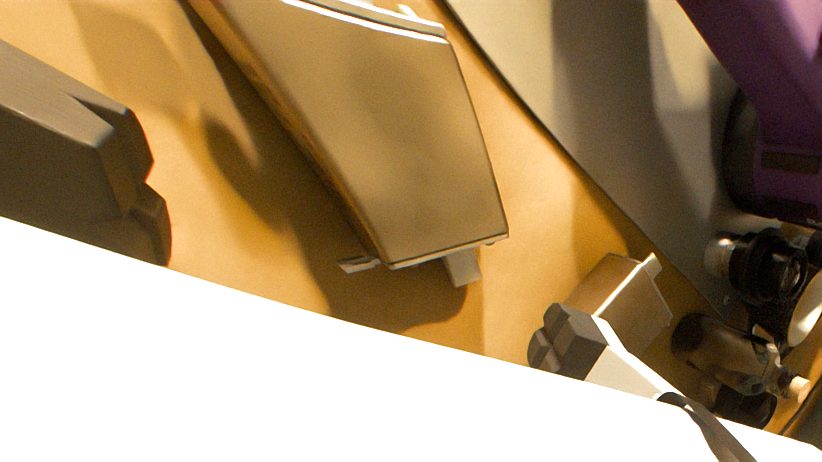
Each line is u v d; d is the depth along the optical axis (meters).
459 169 0.113
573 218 0.177
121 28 0.094
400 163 0.104
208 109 0.101
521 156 0.147
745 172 0.210
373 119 0.097
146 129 0.098
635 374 0.087
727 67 0.151
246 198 0.108
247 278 0.115
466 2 0.118
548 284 0.187
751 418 0.303
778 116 0.166
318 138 0.093
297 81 0.089
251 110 0.104
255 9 0.084
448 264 0.136
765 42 0.134
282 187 0.111
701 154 0.205
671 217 0.215
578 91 0.147
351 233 0.124
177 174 0.102
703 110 0.191
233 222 0.109
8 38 0.090
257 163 0.107
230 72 0.101
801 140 0.176
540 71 0.136
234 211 0.108
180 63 0.098
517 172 0.149
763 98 0.159
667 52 0.164
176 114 0.099
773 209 0.225
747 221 0.263
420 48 0.098
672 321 0.268
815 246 0.291
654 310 0.210
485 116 0.133
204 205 0.105
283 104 0.091
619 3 0.144
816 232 0.292
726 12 0.130
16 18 0.090
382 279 0.136
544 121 0.144
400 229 0.111
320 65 0.090
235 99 0.102
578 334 0.082
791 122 0.166
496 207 0.126
